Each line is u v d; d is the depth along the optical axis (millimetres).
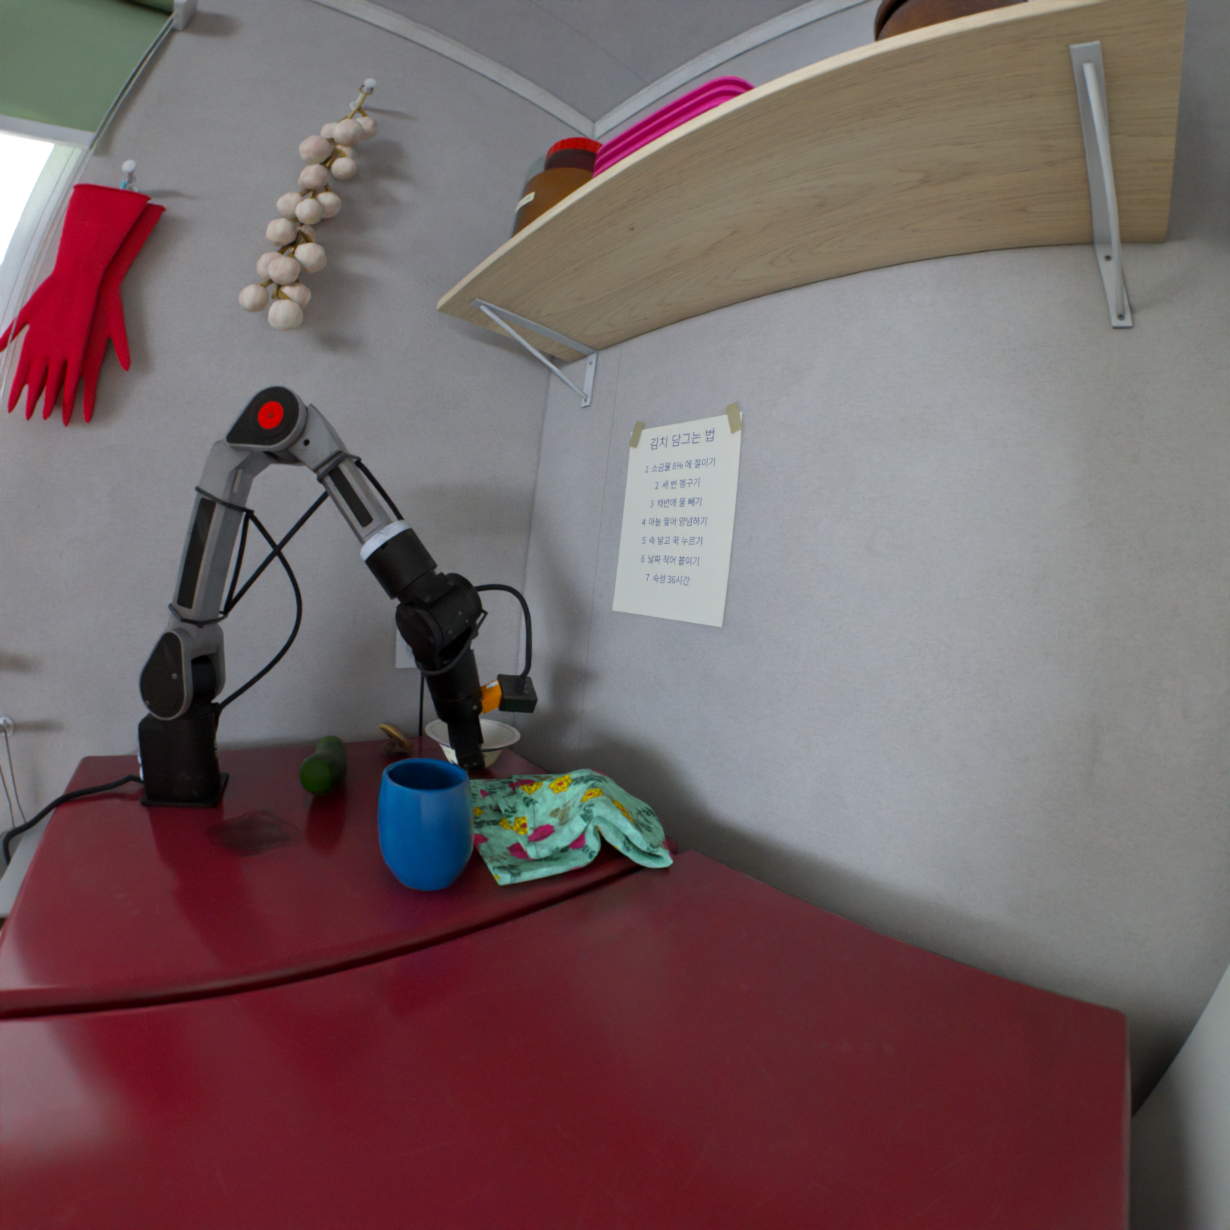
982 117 213
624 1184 147
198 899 268
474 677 527
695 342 654
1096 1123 128
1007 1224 93
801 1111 191
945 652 435
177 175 360
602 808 443
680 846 659
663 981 302
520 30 538
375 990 247
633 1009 272
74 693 415
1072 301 320
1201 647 263
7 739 321
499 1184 139
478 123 665
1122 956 277
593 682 789
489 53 591
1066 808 343
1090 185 222
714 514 631
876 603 486
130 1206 57
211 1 244
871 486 488
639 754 716
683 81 653
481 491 841
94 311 333
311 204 466
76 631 414
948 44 161
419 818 351
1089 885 316
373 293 638
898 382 461
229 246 460
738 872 462
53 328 289
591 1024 255
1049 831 352
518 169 751
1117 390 304
